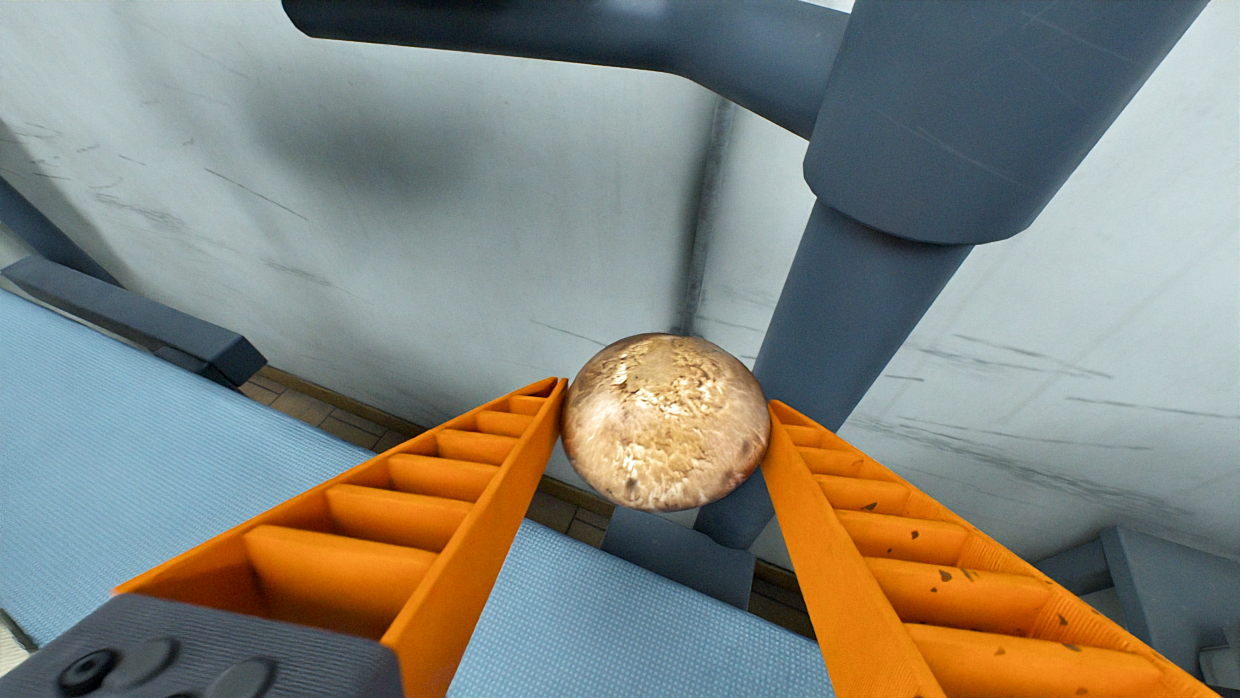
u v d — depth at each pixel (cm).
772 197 35.2
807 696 11.9
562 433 10.0
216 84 50.6
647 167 37.5
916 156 7.7
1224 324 29.1
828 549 6.3
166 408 18.9
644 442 8.8
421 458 7.3
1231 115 22.3
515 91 37.1
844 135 8.7
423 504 6.2
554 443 10.6
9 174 99.4
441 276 61.2
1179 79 22.2
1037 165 7.3
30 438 18.0
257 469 16.8
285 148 54.2
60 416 18.7
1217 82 21.7
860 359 12.2
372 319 79.5
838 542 6.0
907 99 7.4
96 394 19.5
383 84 41.7
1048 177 7.6
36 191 100.4
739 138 32.9
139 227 91.4
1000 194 7.7
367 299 74.7
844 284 10.8
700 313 47.4
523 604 13.6
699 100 32.1
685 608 13.6
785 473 8.5
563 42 15.3
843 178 9.0
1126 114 23.9
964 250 9.5
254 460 17.1
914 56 7.0
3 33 59.7
